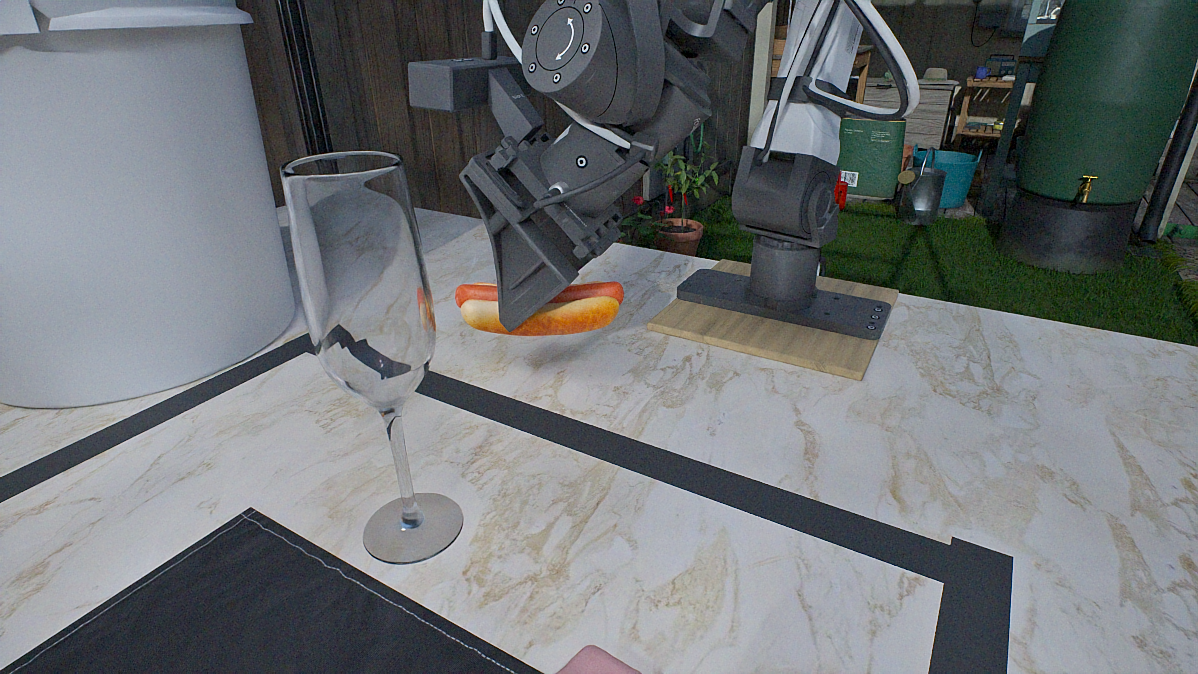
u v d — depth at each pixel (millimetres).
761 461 434
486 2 430
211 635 315
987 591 334
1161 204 3193
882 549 362
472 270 759
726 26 374
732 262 748
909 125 5439
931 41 5625
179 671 298
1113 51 2629
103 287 468
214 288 525
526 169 414
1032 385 515
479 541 372
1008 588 336
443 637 313
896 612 324
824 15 517
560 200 378
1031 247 3094
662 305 663
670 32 389
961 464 428
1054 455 435
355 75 1679
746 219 580
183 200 486
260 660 303
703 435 461
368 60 1697
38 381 485
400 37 1776
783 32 4503
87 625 321
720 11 366
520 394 513
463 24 1967
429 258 797
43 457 445
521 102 434
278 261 603
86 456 446
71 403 497
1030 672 293
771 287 602
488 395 512
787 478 418
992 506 392
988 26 5297
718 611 326
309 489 414
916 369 541
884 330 606
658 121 388
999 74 5335
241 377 541
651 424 474
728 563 355
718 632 315
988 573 345
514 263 446
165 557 362
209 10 477
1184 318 2577
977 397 501
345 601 333
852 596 333
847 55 537
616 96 350
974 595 332
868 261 3192
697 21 383
